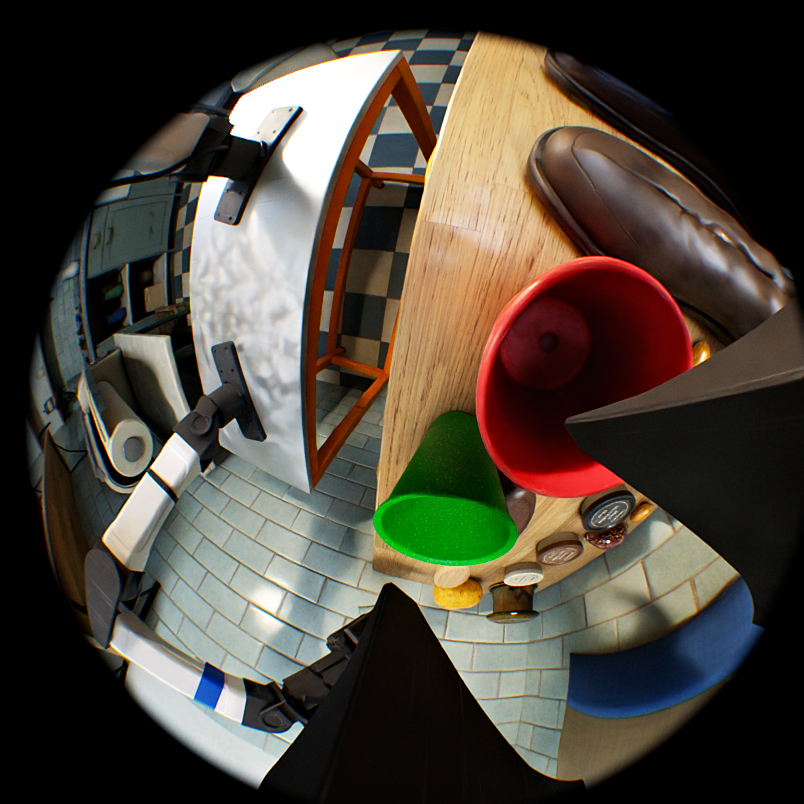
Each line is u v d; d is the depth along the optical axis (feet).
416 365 0.584
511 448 0.343
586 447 0.185
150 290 2.097
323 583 1.419
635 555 0.753
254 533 1.544
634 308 0.211
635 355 0.283
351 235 2.015
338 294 2.476
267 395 1.050
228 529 1.466
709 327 0.242
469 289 0.452
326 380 3.771
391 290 2.760
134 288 1.927
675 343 0.170
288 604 1.191
